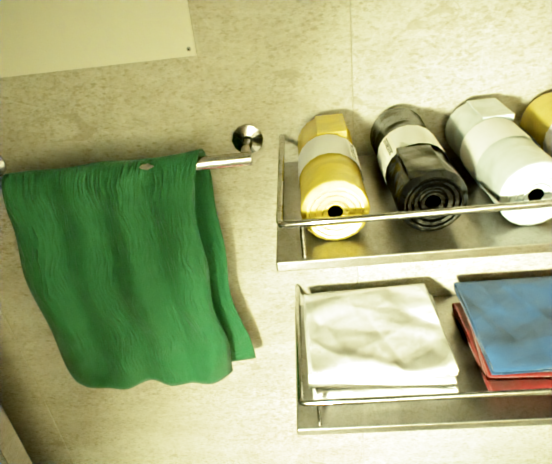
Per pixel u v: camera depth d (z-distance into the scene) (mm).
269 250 839
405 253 536
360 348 720
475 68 681
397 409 690
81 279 766
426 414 679
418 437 1057
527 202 507
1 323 943
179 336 825
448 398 646
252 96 712
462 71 683
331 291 832
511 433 1040
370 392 698
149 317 789
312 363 696
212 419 1054
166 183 684
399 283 862
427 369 671
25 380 1017
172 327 813
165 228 718
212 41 677
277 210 553
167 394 1022
